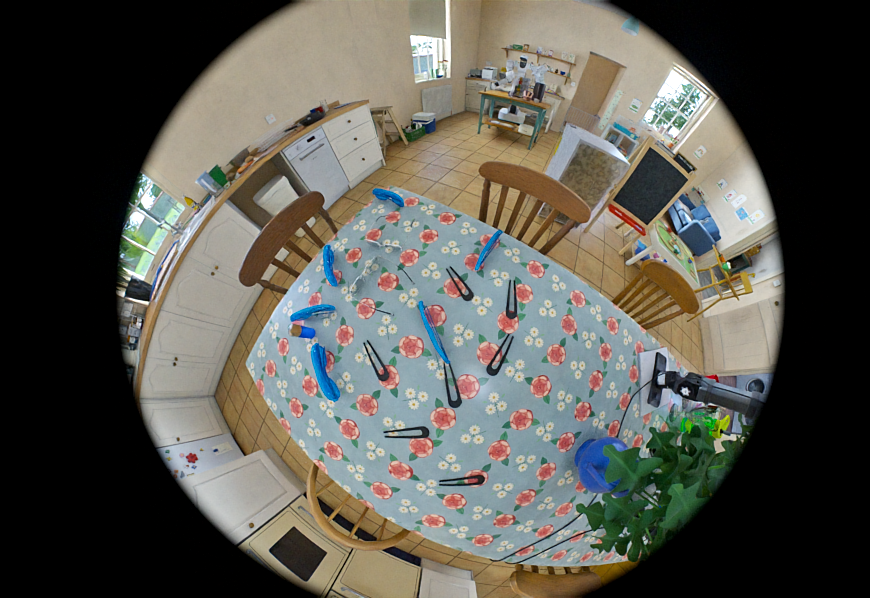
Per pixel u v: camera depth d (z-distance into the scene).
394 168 1.834
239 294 0.955
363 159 1.508
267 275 1.227
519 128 1.959
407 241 0.473
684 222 1.339
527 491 0.235
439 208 0.522
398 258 0.453
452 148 2.041
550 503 0.212
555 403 0.319
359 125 1.199
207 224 0.506
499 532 0.185
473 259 0.452
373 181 1.739
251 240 0.913
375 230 0.491
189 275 0.470
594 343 0.367
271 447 0.701
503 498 0.232
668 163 0.542
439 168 1.808
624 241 1.479
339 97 1.059
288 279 1.267
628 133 1.619
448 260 0.450
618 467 0.118
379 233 0.486
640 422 0.267
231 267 0.813
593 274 1.297
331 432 0.286
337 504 0.594
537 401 0.324
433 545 0.493
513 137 2.320
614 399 0.306
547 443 0.283
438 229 0.489
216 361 0.783
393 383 0.341
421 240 0.474
